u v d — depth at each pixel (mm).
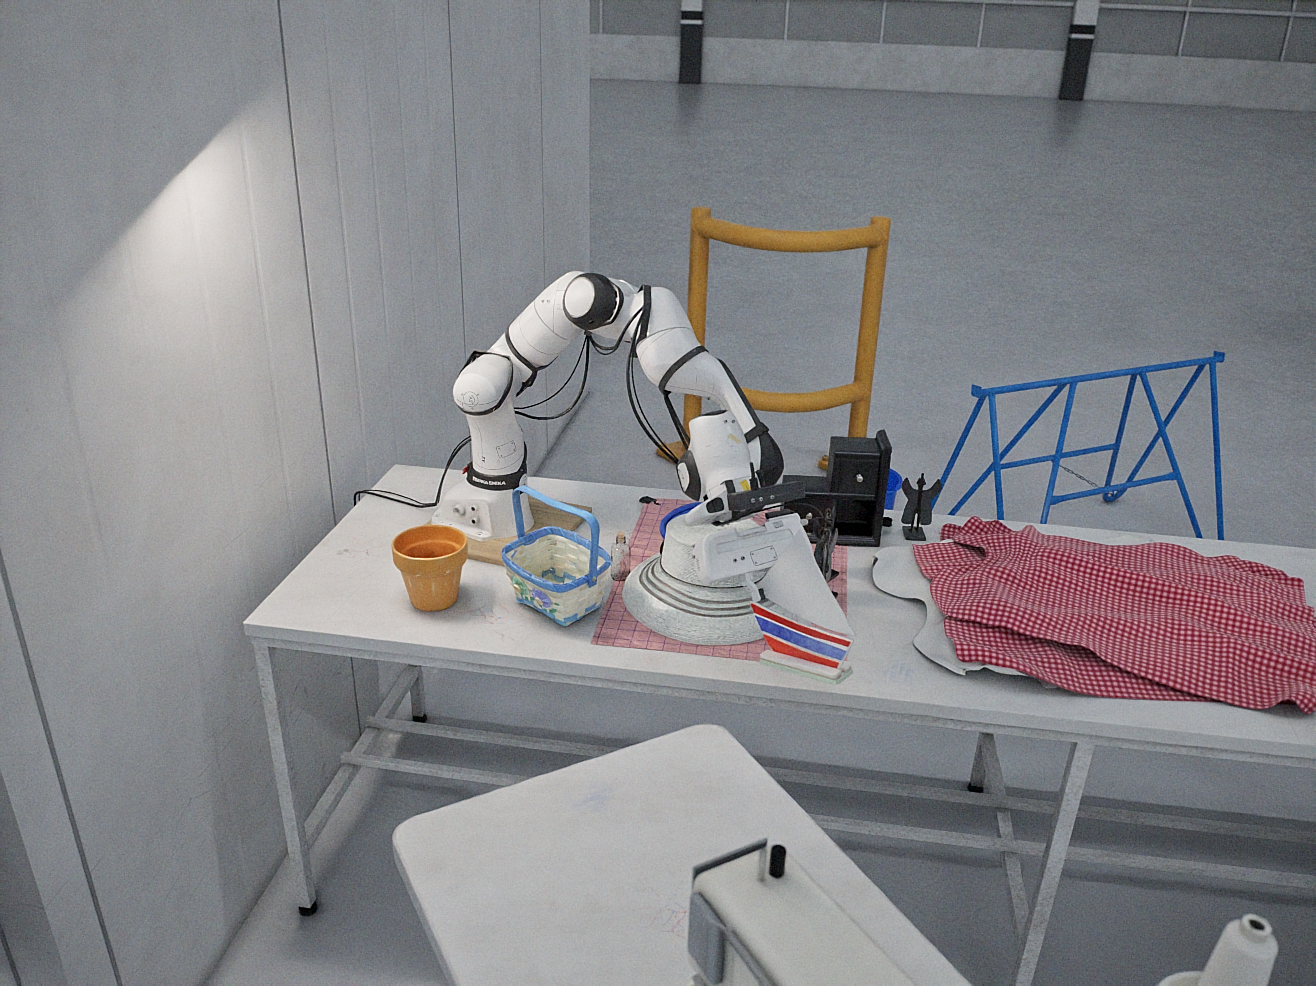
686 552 1952
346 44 2356
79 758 1665
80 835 1682
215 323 1944
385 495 2452
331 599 2027
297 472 2321
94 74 1553
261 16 1994
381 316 2697
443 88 2972
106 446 1666
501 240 3654
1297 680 1817
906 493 2284
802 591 1633
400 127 2701
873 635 1957
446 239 3114
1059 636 1887
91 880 1719
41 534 1536
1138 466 4194
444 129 3011
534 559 2049
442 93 2969
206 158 1863
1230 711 1764
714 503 1670
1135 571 2052
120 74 1611
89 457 1628
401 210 2760
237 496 2079
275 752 2089
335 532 2279
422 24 2776
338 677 2635
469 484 2243
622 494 2487
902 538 2316
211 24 1836
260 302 2097
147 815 1865
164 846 1926
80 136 1537
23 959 1674
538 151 4013
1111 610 1991
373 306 2642
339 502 2550
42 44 1442
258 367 2113
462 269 3280
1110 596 2032
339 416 2507
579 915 1342
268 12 2017
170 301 1799
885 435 2237
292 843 2190
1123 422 3910
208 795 2066
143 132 1681
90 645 1670
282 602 2013
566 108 4373
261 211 2067
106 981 1780
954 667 1847
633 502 2449
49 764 1595
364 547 2220
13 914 1629
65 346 1551
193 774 2005
